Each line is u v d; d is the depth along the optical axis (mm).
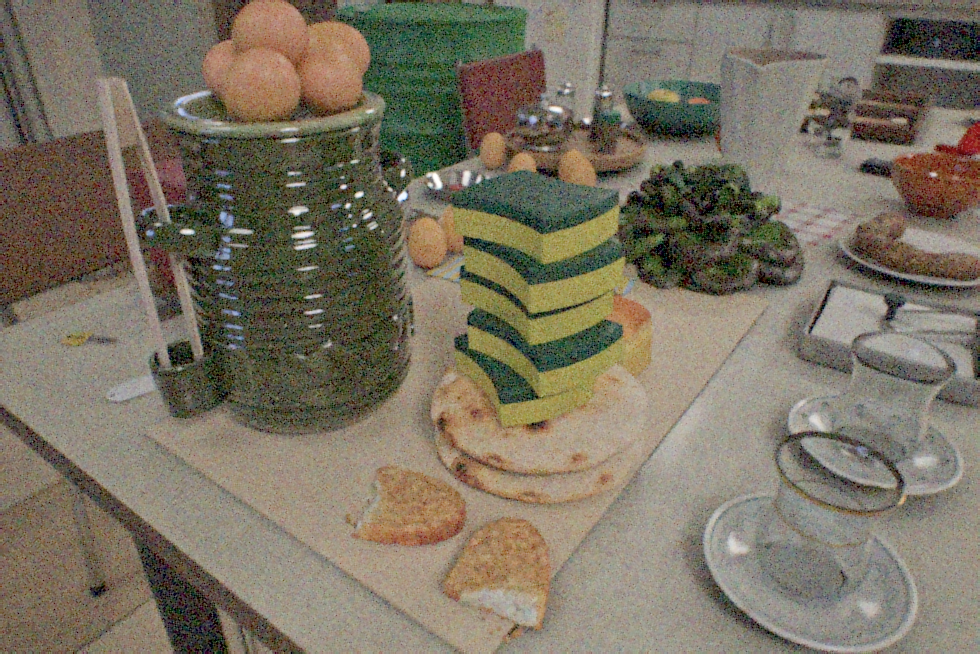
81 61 2179
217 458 477
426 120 1936
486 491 450
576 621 368
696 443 501
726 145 970
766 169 957
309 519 427
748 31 3046
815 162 1159
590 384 445
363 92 473
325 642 356
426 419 518
